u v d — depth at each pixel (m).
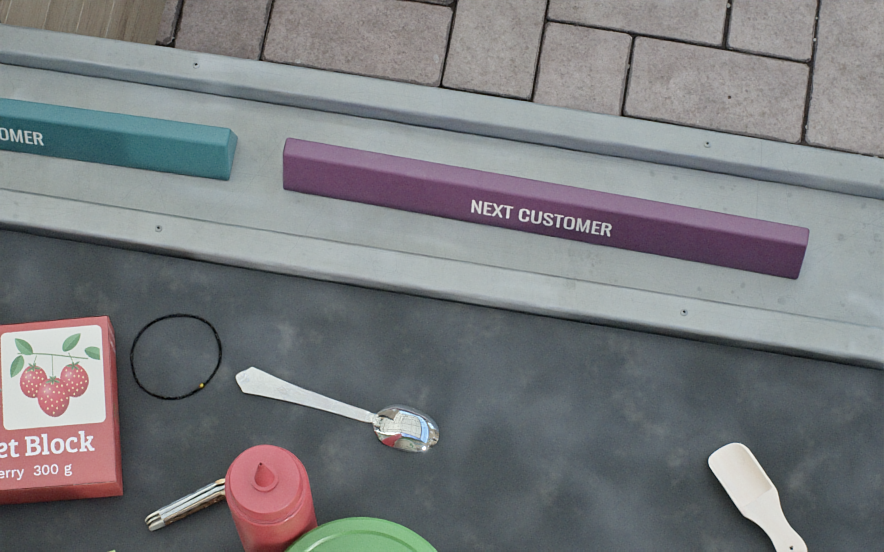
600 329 1.665
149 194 1.706
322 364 1.655
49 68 1.740
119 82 1.737
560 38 2.699
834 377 1.653
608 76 2.682
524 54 2.691
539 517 1.617
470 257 1.690
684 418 1.642
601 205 1.661
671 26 2.705
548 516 1.617
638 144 1.702
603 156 1.718
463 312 1.669
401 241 1.694
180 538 1.610
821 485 1.625
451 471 1.628
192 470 1.627
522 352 1.658
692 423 1.641
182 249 1.673
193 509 1.607
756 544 1.610
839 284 1.684
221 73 1.720
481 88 2.676
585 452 1.633
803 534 1.613
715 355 1.658
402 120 1.724
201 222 1.679
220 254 1.671
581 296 1.661
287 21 2.705
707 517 1.617
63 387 1.611
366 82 1.718
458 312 1.669
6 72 1.740
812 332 1.652
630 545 1.610
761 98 2.674
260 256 1.670
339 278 1.671
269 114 1.728
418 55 2.692
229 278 1.677
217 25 2.703
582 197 1.663
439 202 1.686
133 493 1.621
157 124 1.682
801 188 1.710
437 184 1.670
